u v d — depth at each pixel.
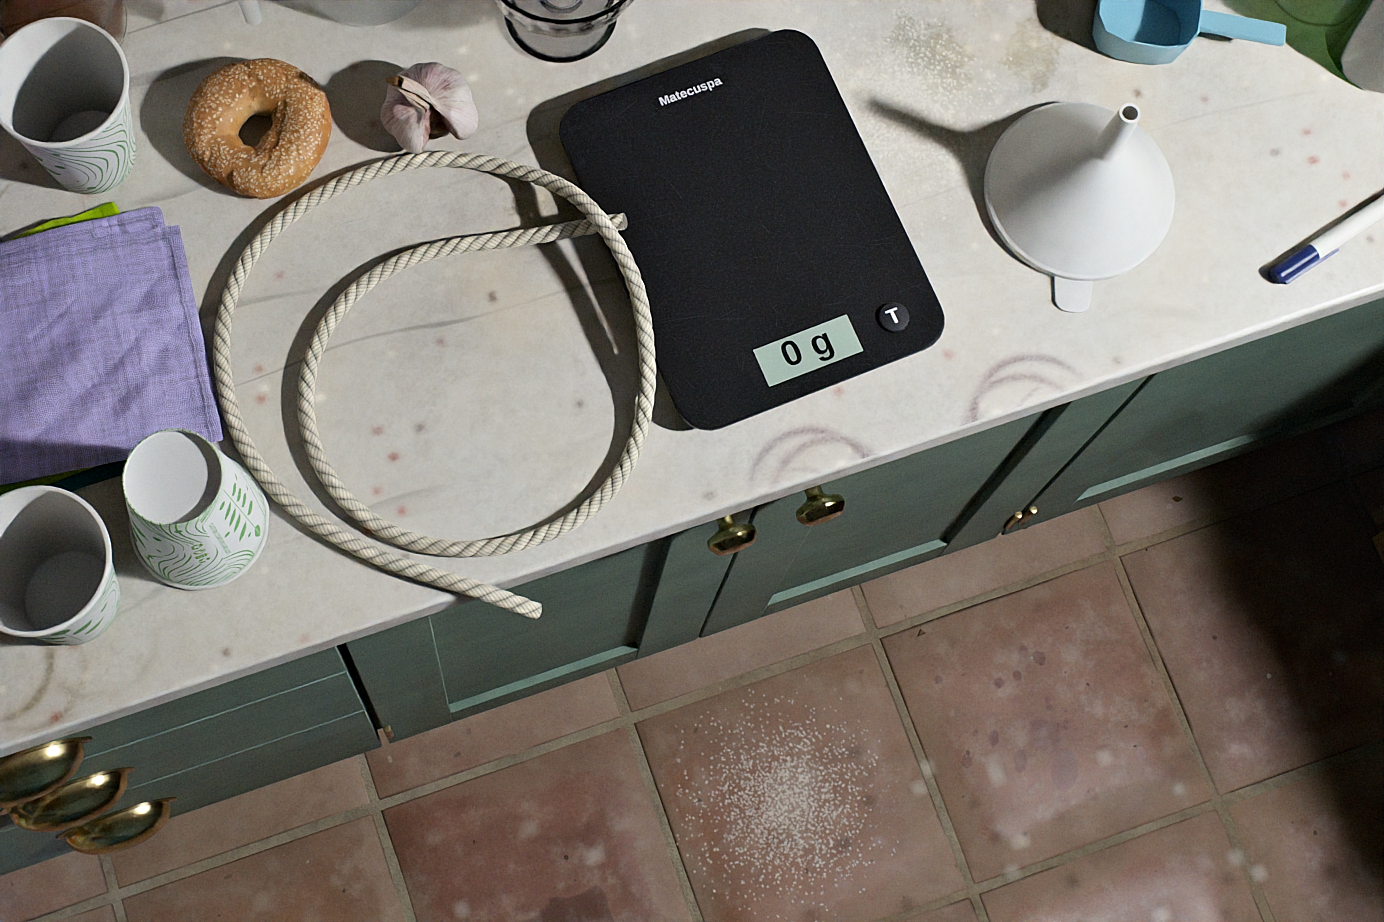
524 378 1.321
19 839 1.826
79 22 1.270
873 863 2.109
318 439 1.299
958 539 2.026
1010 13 1.405
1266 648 2.183
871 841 2.115
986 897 2.100
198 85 1.356
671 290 1.322
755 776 2.133
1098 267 1.338
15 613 1.239
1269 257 1.355
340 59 1.385
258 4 1.397
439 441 1.307
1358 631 2.190
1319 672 2.176
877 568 2.029
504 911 2.088
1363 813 2.134
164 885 2.089
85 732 1.499
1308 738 2.155
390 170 1.353
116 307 1.318
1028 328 1.337
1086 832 2.122
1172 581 2.202
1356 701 2.168
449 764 2.131
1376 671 2.178
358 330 1.328
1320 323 1.668
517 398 1.317
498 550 1.277
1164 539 2.218
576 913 2.088
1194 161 1.375
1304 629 2.189
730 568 1.761
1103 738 2.151
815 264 1.329
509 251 1.346
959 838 2.118
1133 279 1.349
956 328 1.336
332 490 1.287
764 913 2.092
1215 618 2.191
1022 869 2.111
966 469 1.744
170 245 1.340
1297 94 1.391
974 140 1.376
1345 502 2.232
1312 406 2.050
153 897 2.085
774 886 2.100
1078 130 1.320
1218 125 1.383
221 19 1.393
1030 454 1.729
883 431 1.315
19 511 1.202
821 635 2.179
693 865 2.105
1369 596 2.202
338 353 1.323
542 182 1.342
